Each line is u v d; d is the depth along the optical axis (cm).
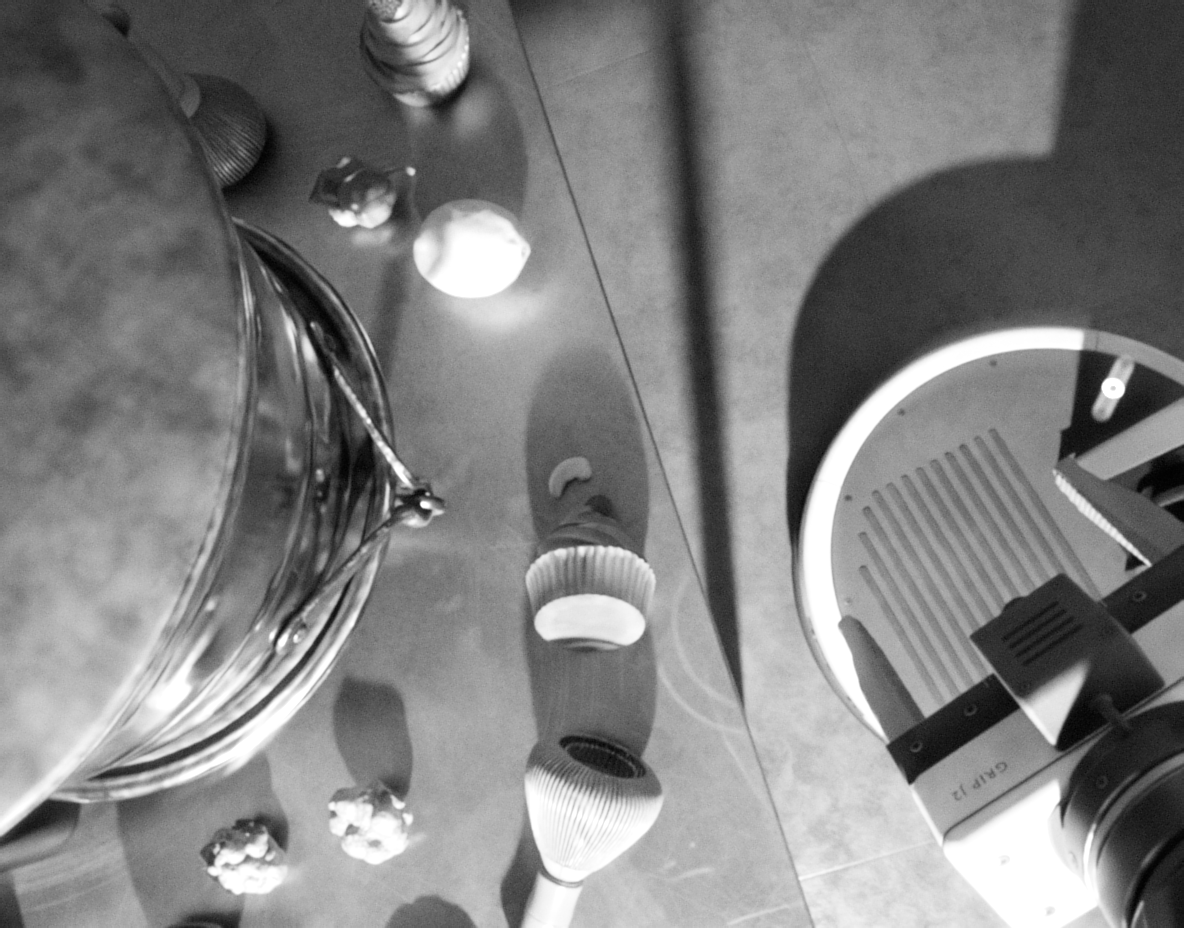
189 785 56.9
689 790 52.7
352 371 44.7
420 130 61.6
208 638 32.2
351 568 40.8
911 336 140.8
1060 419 110.8
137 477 26.3
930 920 127.9
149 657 26.3
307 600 40.4
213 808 56.4
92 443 26.3
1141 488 107.2
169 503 26.4
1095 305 137.6
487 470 57.3
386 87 59.4
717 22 153.3
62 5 29.8
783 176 147.6
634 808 47.4
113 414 26.4
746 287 145.6
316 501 38.3
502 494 56.9
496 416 57.8
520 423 57.5
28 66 28.7
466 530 56.9
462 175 60.7
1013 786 26.5
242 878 52.9
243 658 37.4
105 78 28.8
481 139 60.9
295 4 64.5
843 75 148.8
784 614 137.1
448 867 53.9
